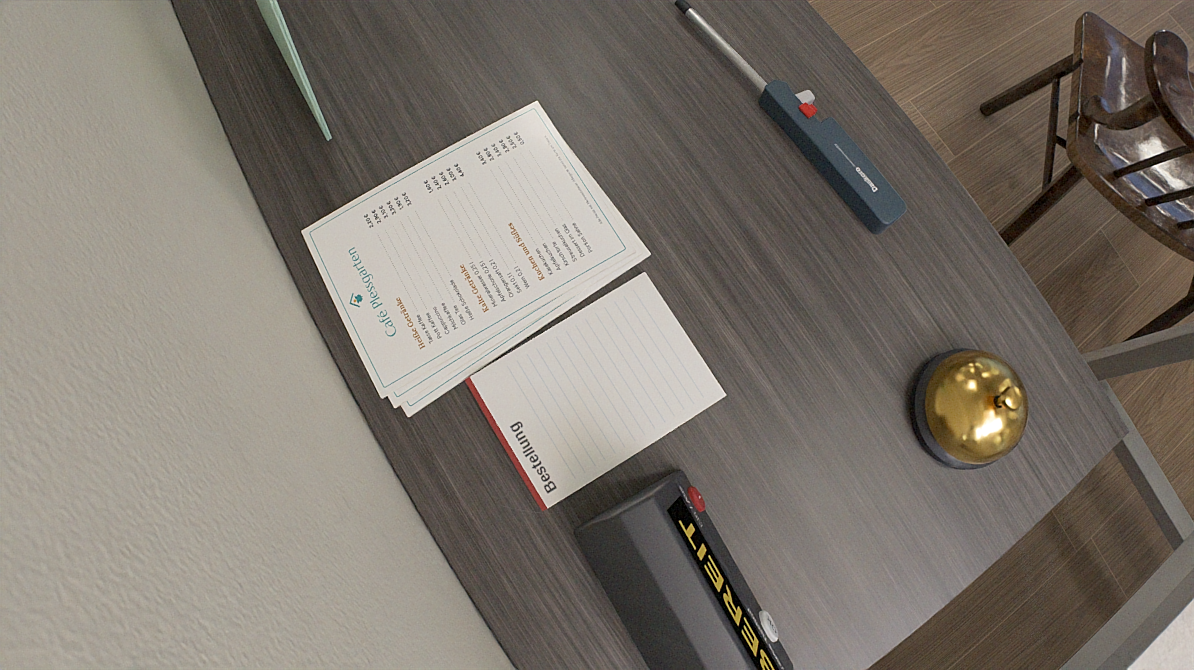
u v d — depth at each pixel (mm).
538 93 514
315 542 268
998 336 469
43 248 183
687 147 503
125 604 139
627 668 415
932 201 495
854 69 523
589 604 425
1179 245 990
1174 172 1035
